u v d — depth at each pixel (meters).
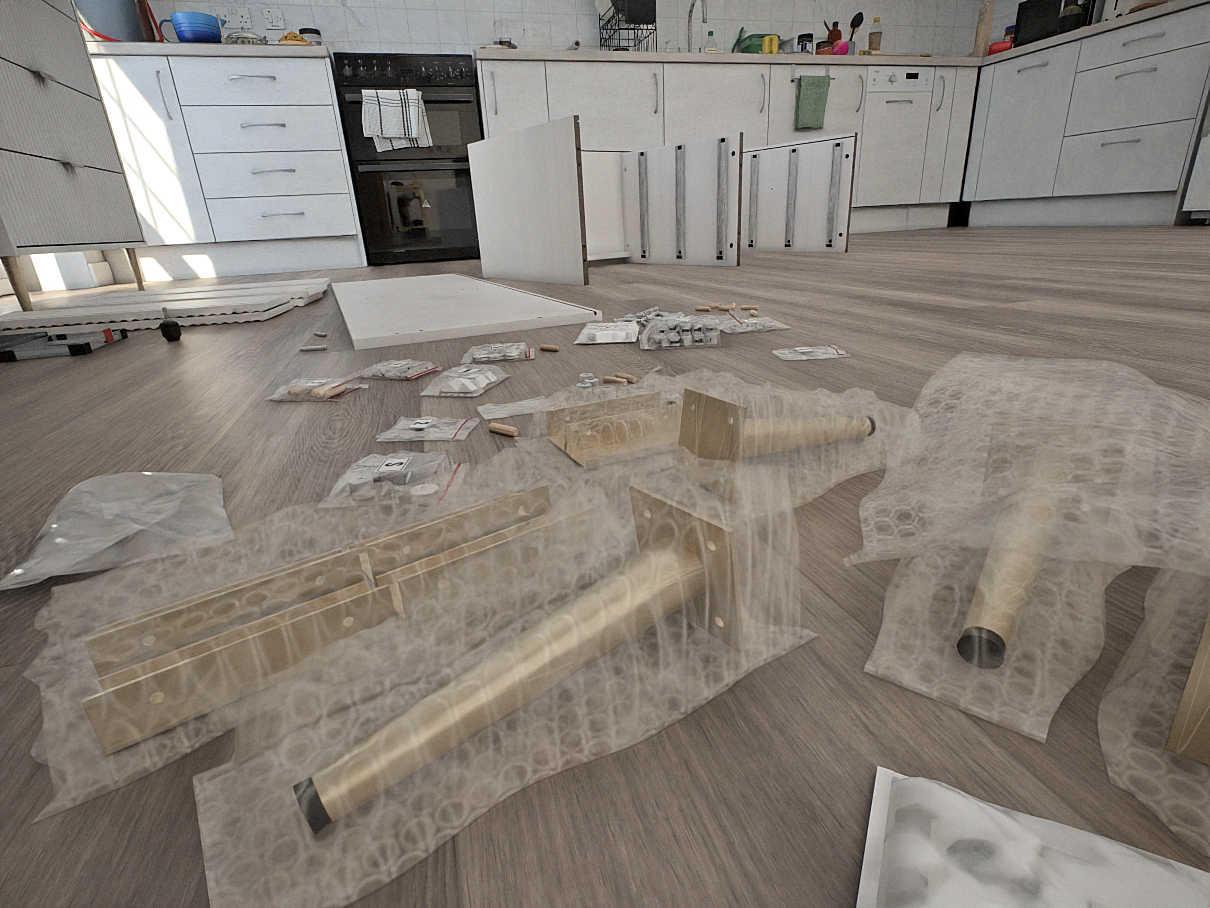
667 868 0.163
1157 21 2.740
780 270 1.744
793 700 0.216
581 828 0.175
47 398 0.712
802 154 2.312
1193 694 0.181
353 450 0.488
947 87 3.558
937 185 3.750
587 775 0.192
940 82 3.535
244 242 2.854
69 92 1.713
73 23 1.803
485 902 0.157
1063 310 0.915
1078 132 3.124
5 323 1.190
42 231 1.477
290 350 0.929
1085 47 3.034
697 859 0.165
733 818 0.176
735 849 0.167
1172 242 1.962
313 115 2.730
